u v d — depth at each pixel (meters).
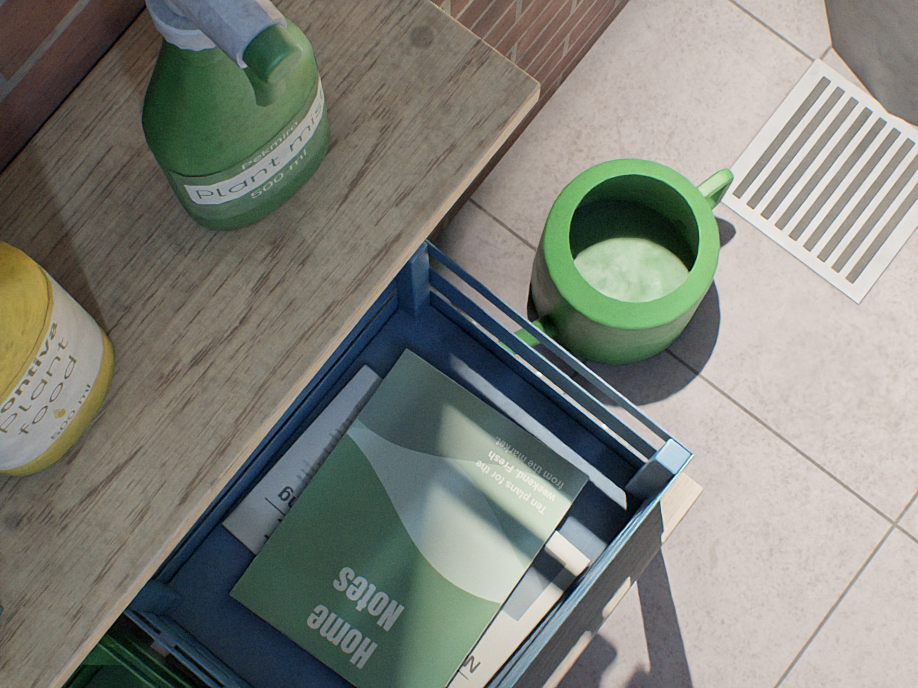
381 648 1.474
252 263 0.784
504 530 1.495
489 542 1.492
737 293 1.934
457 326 1.546
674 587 1.870
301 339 0.778
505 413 1.531
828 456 1.900
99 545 0.759
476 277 1.935
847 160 1.961
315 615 1.479
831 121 1.972
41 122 0.796
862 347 1.924
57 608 0.753
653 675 1.852
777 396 1.912
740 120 1.974
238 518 1.502
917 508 1.889
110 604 0.754
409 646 1.475
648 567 1.874
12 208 0.788
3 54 0.717
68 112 0.797
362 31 0.806
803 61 1.989
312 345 0.777
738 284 1.936
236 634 1.491
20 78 0.746
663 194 1.857
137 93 0.799
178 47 0.613
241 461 0.780
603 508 1.515
